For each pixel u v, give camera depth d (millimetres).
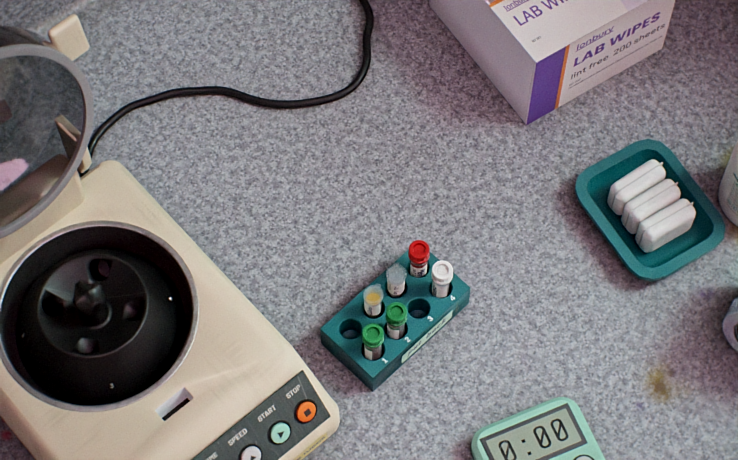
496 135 1061
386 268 1014
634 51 1071
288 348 902
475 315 998
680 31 1101
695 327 993
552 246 1021
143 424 877
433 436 960
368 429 962
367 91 1077
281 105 1067
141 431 875
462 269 1014
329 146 1057
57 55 824
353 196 1039
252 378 891
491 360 984
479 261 1016
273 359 896
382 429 962
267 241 1023
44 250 937
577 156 1053
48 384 901
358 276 1011
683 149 1055
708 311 999
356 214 1033
